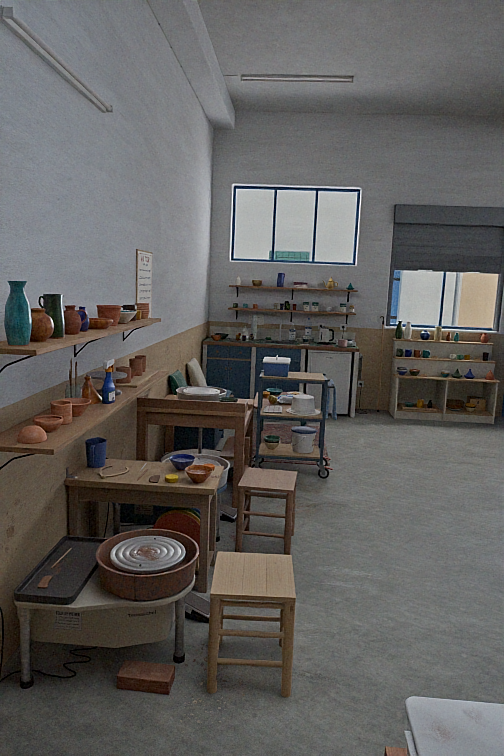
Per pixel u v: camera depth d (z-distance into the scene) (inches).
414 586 127.10
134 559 93.79
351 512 167.38
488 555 143.55
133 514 139.32
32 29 94.66
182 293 233.68
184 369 246.85
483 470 211.91
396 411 291.17
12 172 90.53
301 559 137.47
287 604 88.94
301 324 306.30
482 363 290.66
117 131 140.89
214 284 306.48
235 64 229.09
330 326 305.29
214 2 178.88
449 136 285.91
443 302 303.81
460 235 295.82
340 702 90.73
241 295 306.30
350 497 179.28
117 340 149.68
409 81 240.02
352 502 175.18
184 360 245.76
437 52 209.63
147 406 164.18
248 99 272.15
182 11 166.31
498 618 115.94
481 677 97.97
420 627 111.76
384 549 144.52
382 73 232.31
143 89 161.73
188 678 94.79
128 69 147.08
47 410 106.97
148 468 127.09
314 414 194.04
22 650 90.01
